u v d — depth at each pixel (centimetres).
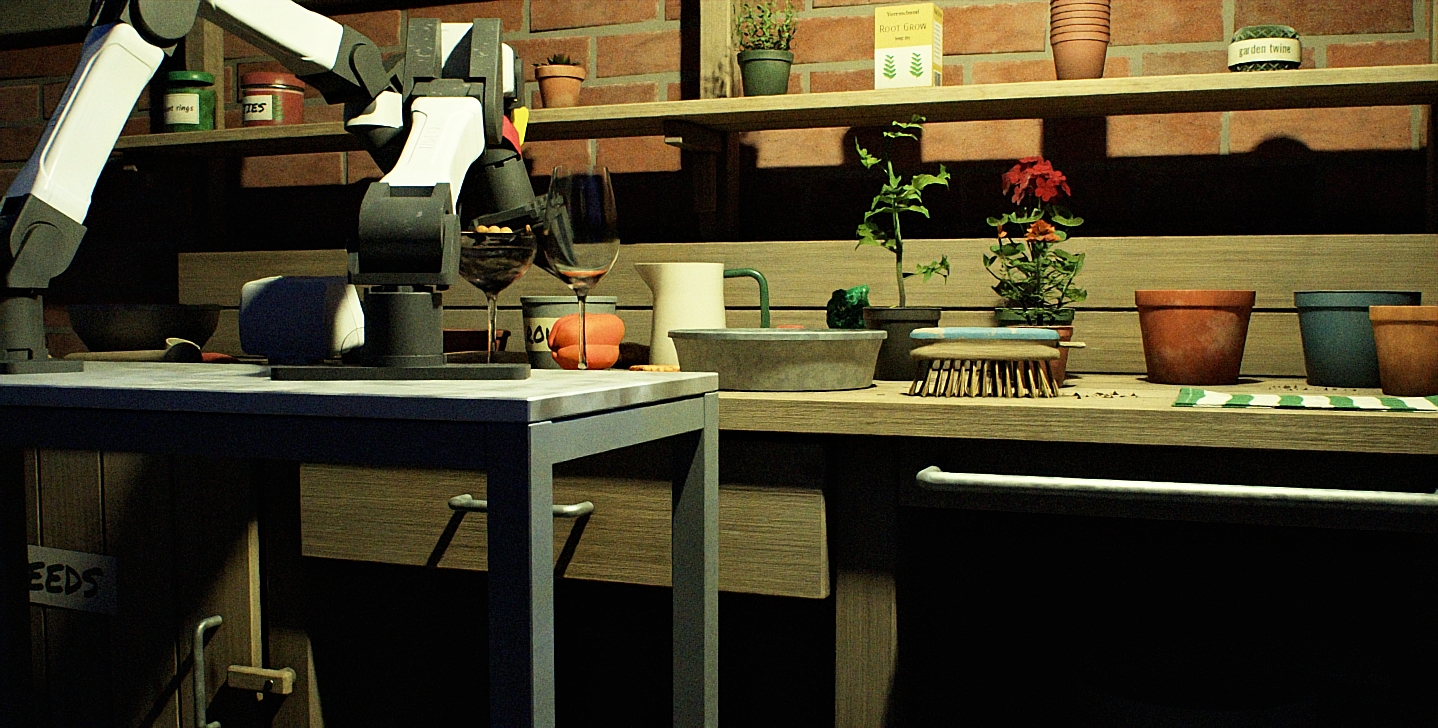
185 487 153.2
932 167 184.8
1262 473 114.6
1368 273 157.6
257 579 151.6
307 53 146.1
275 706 152.9
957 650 176.6
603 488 134.3
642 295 190.8
